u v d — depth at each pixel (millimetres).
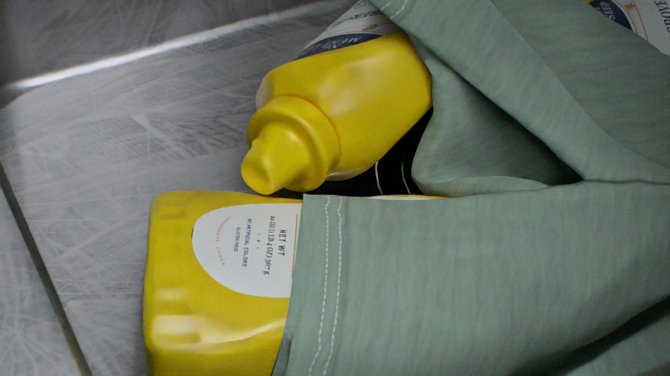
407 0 502
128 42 640
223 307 470
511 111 511
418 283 475
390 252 484
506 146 548
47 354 308
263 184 514
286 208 511
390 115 519
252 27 661
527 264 480
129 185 586
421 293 472
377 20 538
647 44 551
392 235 491
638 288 492
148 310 470
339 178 544
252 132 528
